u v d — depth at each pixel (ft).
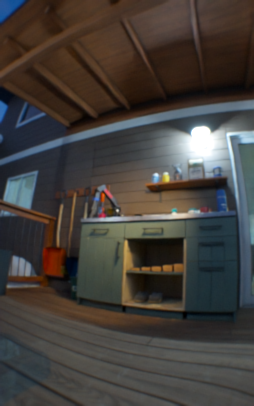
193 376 2.095
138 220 6.007
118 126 10.058
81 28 4.545
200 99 8.515
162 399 1.719
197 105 8.554
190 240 5.297
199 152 7.958
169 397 1.724
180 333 3.828
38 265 9.519
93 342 3.201
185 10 4.733
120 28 5.394
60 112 10.442
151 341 3.404
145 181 8.527
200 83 8.204
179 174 7.576
